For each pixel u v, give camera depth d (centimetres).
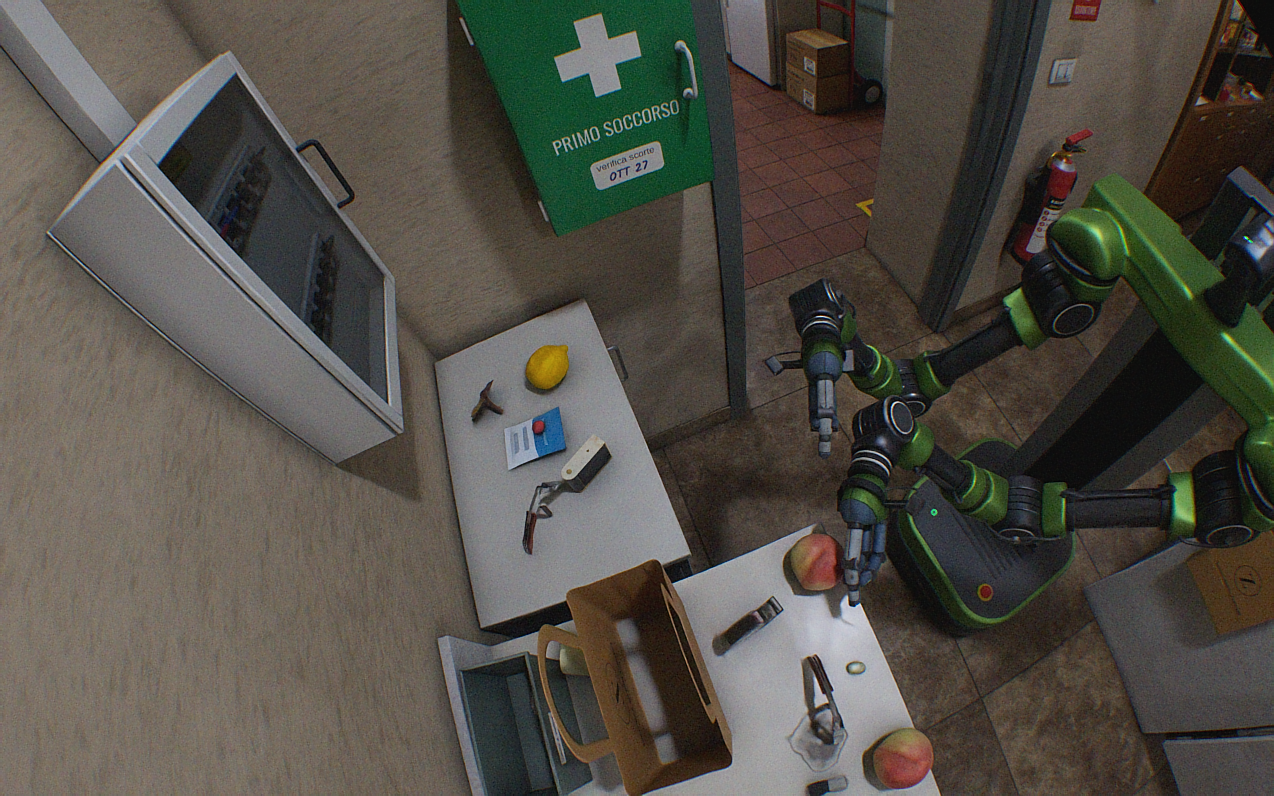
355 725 42.5
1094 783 88.5
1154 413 60.1
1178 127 100.4
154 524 29.8
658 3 53.9
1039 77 83.9
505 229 94.1
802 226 218.9
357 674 46.8
